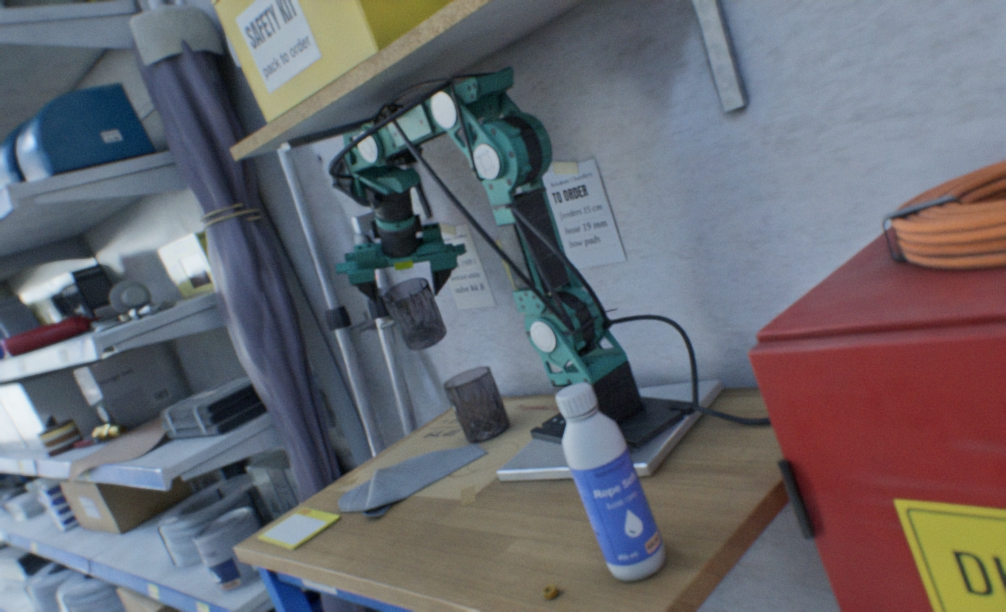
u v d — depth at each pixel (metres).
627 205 1.065
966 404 0.477
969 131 0.772
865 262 0.646
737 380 1.057
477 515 0.955
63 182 1.517
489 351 1.403
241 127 1.672
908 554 0.544
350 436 1.815
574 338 0.976
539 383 1.342
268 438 1.713
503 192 0.954
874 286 0.581
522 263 0.974
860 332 0.523
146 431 2.085
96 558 2.357
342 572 0.950
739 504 0.762
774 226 0.934
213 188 1.526
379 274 1.460
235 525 1.717
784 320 0.579
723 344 1.049
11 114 2.069
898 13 0.773
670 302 1.080
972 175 0.648
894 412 0.508
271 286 1.544
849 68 0.817
